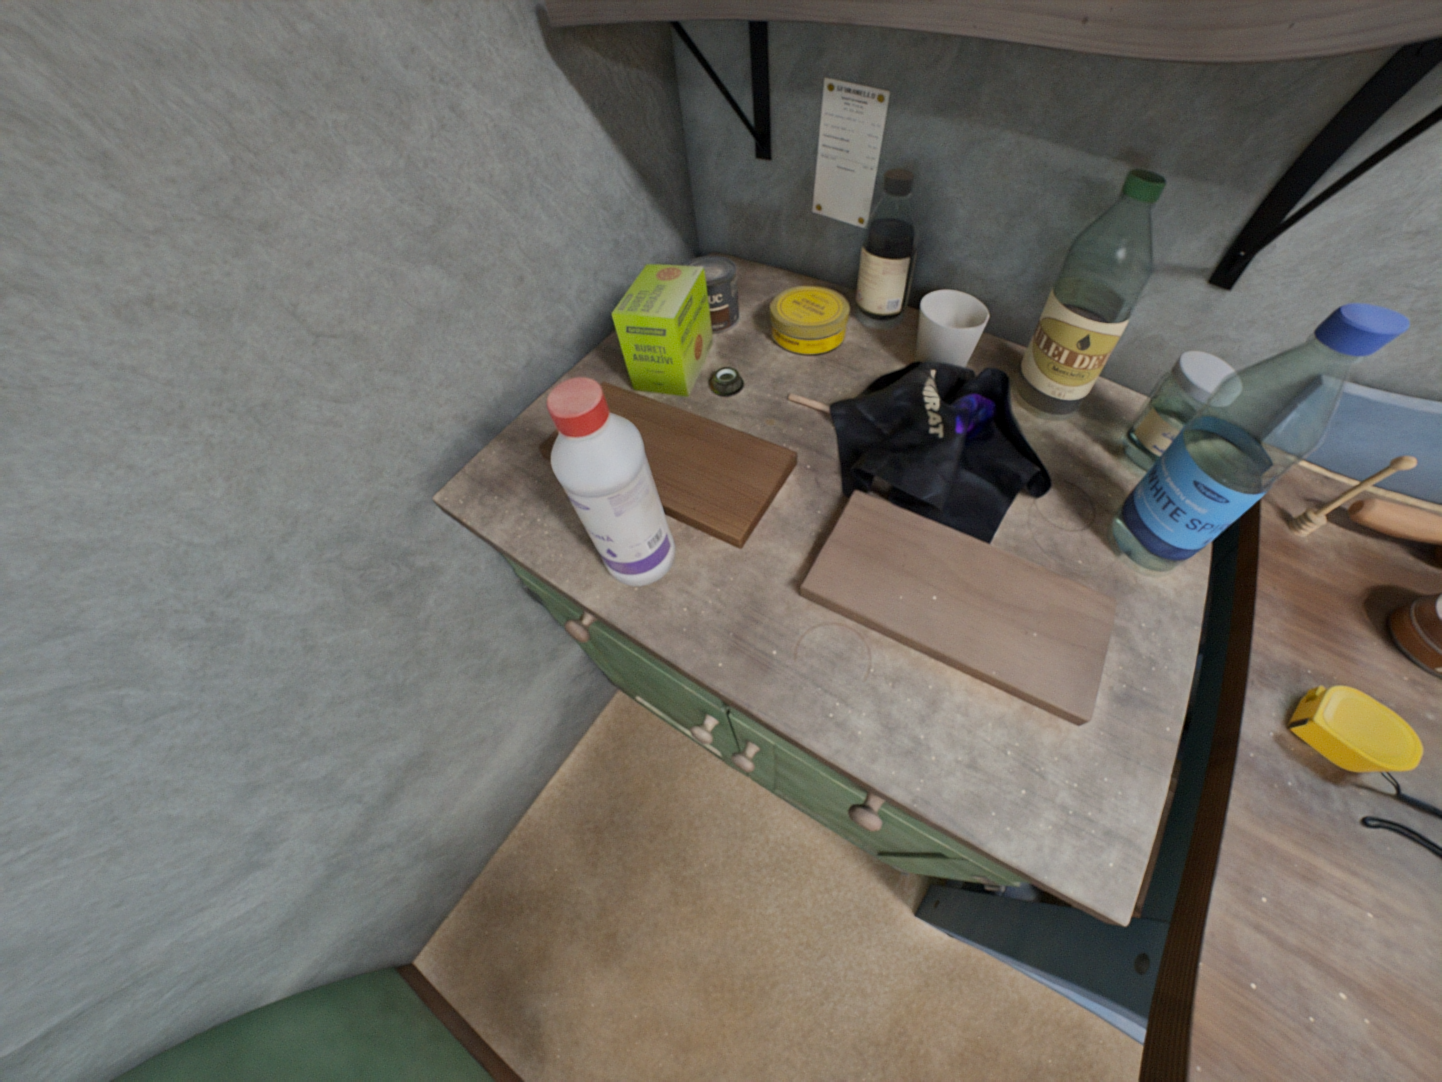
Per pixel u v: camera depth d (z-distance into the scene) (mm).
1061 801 355
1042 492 498
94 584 327
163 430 330
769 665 435
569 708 1145
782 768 751
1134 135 389
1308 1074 244
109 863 410
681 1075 868
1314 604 389
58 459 287
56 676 329
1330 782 315
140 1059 531
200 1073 552
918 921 994
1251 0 204
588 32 465
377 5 318
